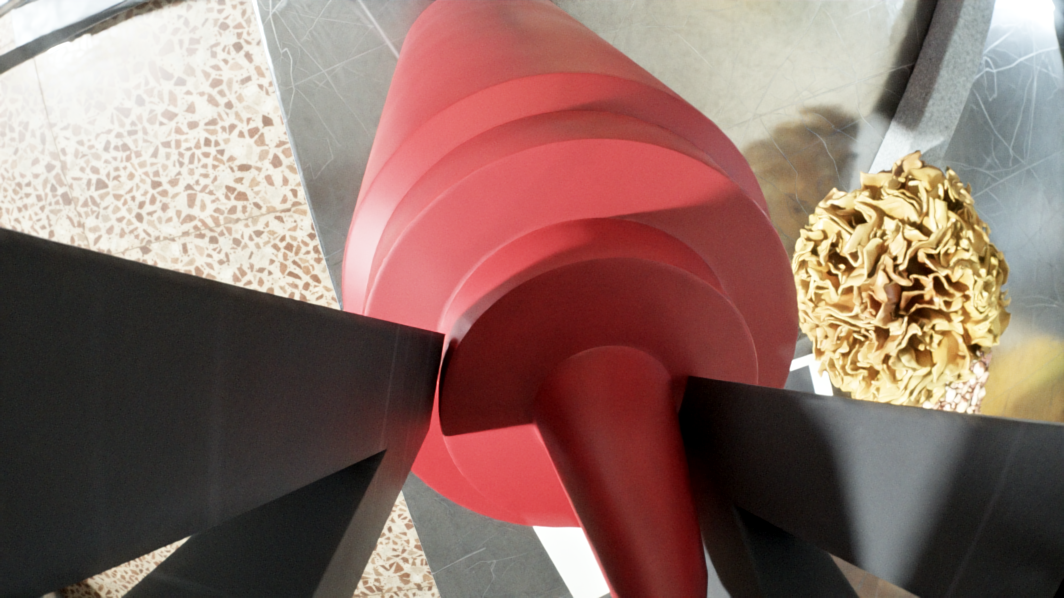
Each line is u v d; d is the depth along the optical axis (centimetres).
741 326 7.6
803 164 25.8
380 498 6.3
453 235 7.9
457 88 9.5
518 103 8.8
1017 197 27.0
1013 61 24.4
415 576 152.3
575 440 6.8
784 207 26.4
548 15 14.6
